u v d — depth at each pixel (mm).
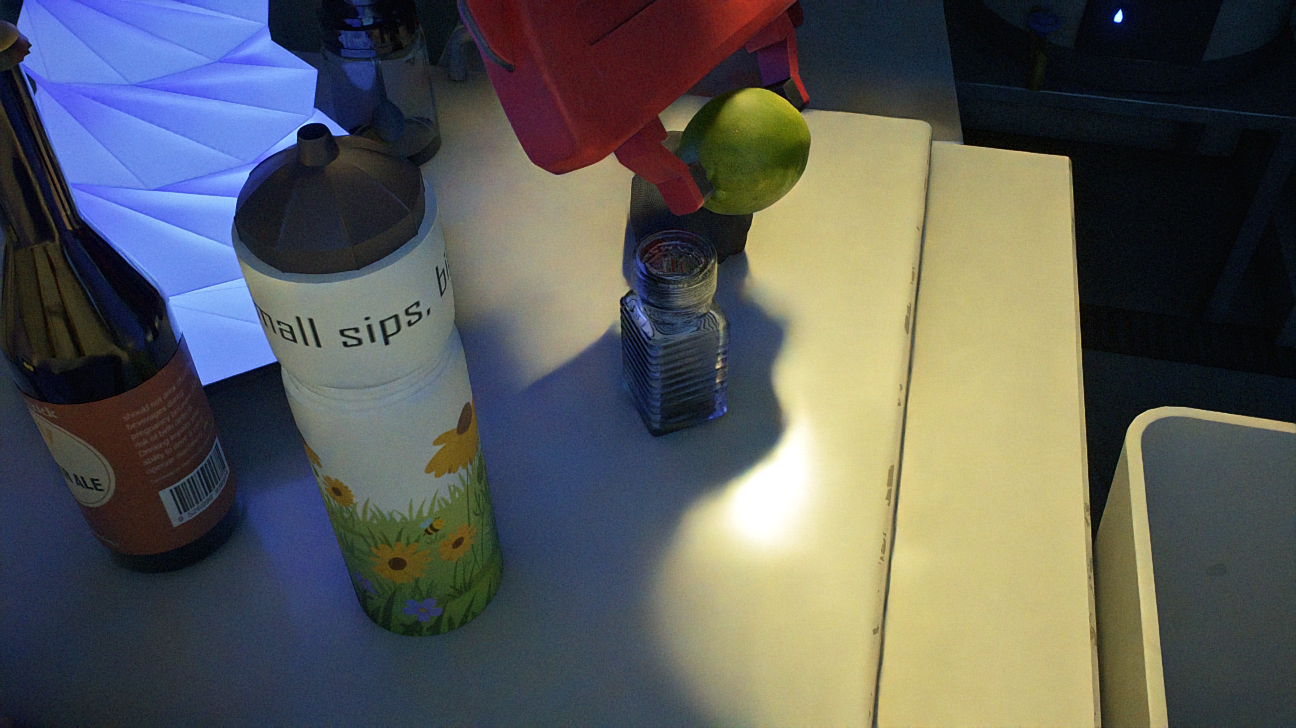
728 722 434
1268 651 770
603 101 454
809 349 582
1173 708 831
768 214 664
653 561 488
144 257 499
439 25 1867
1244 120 1715
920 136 721
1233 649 777
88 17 455
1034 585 506
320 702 442
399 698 443
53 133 485
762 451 533
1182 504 705
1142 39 1685
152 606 474
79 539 500
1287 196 2087
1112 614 633
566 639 461
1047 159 744
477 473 425
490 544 456
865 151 710
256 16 489
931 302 643
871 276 623
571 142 447
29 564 490
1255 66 1767
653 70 475
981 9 1859
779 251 639
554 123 447
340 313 335
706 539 496
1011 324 630
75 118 474
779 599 474
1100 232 2178
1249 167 2222
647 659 454
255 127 497
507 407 555
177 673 452
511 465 528
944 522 532
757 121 507
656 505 510
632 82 466
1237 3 1654
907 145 714
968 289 651
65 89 476
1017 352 614
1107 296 2044
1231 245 1885
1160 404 1851
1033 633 489
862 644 458
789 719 435
